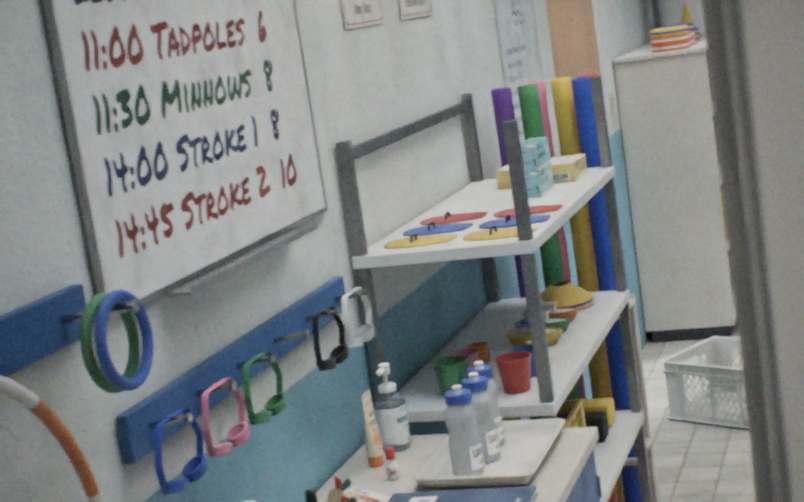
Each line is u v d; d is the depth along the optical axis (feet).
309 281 10.047
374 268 11.341
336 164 10.743
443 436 10.584
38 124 6.959
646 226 23.025
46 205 6.965
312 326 9.521
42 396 6.791
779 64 1.707
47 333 6.740
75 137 7.175
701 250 22.822
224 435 8.581
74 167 7.185
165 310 8.018
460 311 13.497
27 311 6.599
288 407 9.514
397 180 12.068
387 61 12.088
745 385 1.987
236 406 8.770
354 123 11.191
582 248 14.883
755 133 1.739
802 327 1.763
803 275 1.748
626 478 14.905
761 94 1.725
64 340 6.874
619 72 22.652
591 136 14.278
